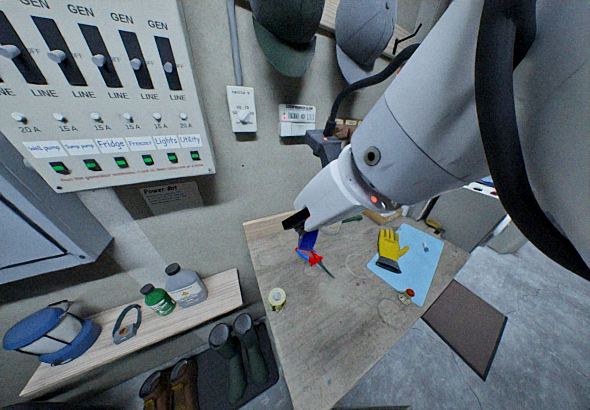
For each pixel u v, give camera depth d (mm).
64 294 402
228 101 364
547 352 902
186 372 706
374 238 686
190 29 285
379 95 602
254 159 496
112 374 664
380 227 760
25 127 190
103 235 369
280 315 394
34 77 174
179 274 457
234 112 379
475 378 811
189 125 290
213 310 528
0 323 354
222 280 637
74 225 302
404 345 967
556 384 768
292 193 645
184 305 513
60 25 166
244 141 453
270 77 399
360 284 484
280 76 409
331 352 328
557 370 820
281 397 750
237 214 568
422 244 653
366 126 89
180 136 292
